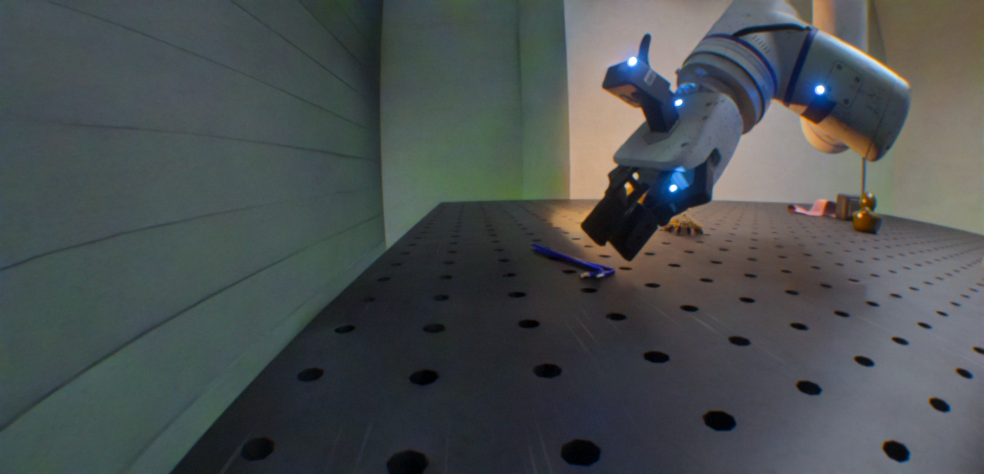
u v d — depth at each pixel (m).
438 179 2.301
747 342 0.151
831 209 0.763
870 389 0.085
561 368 0.143
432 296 0.238
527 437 0.101
